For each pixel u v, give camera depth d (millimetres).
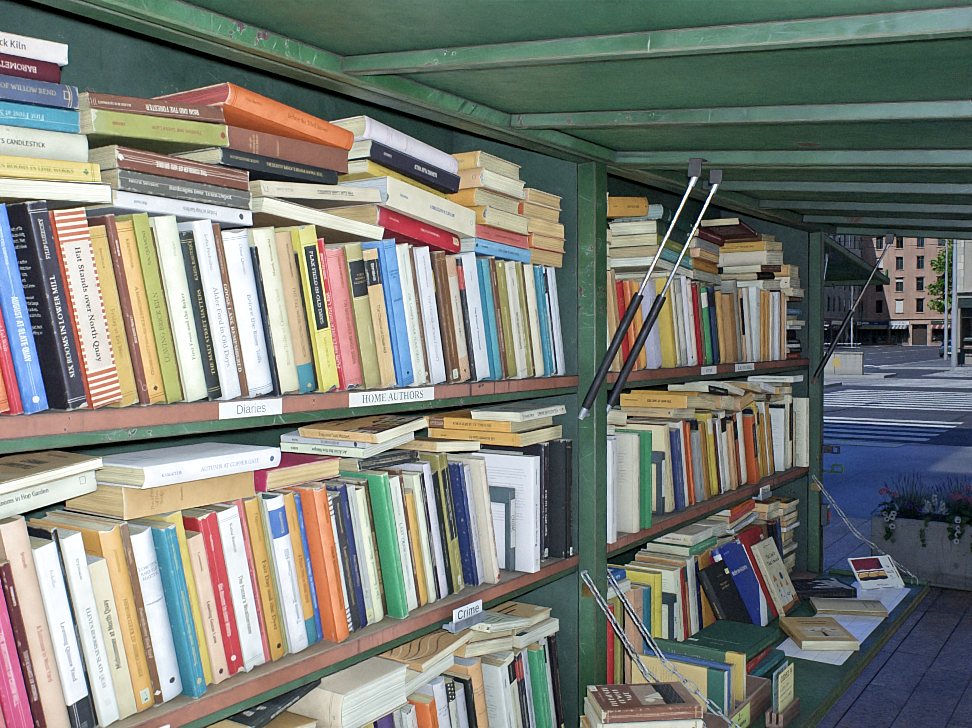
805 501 3150
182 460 1106
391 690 1402
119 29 1367
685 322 2346
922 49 943
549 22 957
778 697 1920
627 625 2145
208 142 1150
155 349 1090
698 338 2402
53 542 996
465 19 971
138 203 1079
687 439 2377
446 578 1565
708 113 1318
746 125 1431
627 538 2047
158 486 1112
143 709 1089
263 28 1080
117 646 1061
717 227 2691
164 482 1076
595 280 1843
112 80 1358
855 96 1175
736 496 2589
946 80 1059
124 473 1075
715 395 2525
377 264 1397
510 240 1697
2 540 957
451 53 1091
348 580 1364
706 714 1816
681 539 2437
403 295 1451
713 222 2677
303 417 1260
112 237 1039
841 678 2153
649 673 1785
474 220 1602
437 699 1547
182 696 1137
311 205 1411
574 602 1884
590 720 1654
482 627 1614
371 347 1386
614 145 1739
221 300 1163
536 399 1922
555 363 1842
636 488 2065
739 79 1136
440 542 1545
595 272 1843
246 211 1206
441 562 1546
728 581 2433
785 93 1191
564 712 1903
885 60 996
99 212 1102
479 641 1646
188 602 1121
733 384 2657
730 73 1109
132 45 1384
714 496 2532
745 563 2588
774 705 1899
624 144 1717
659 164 1755
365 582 1405
